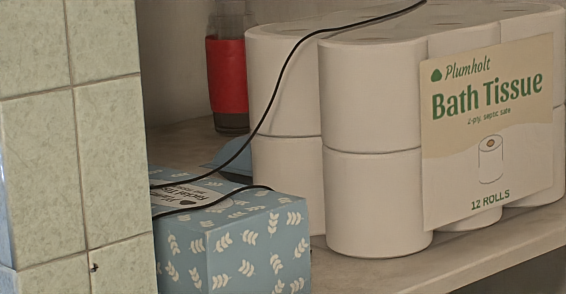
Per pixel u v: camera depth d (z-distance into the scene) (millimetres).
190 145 1658
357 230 1165
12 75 761
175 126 1775
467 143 1202
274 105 1220
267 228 1035
